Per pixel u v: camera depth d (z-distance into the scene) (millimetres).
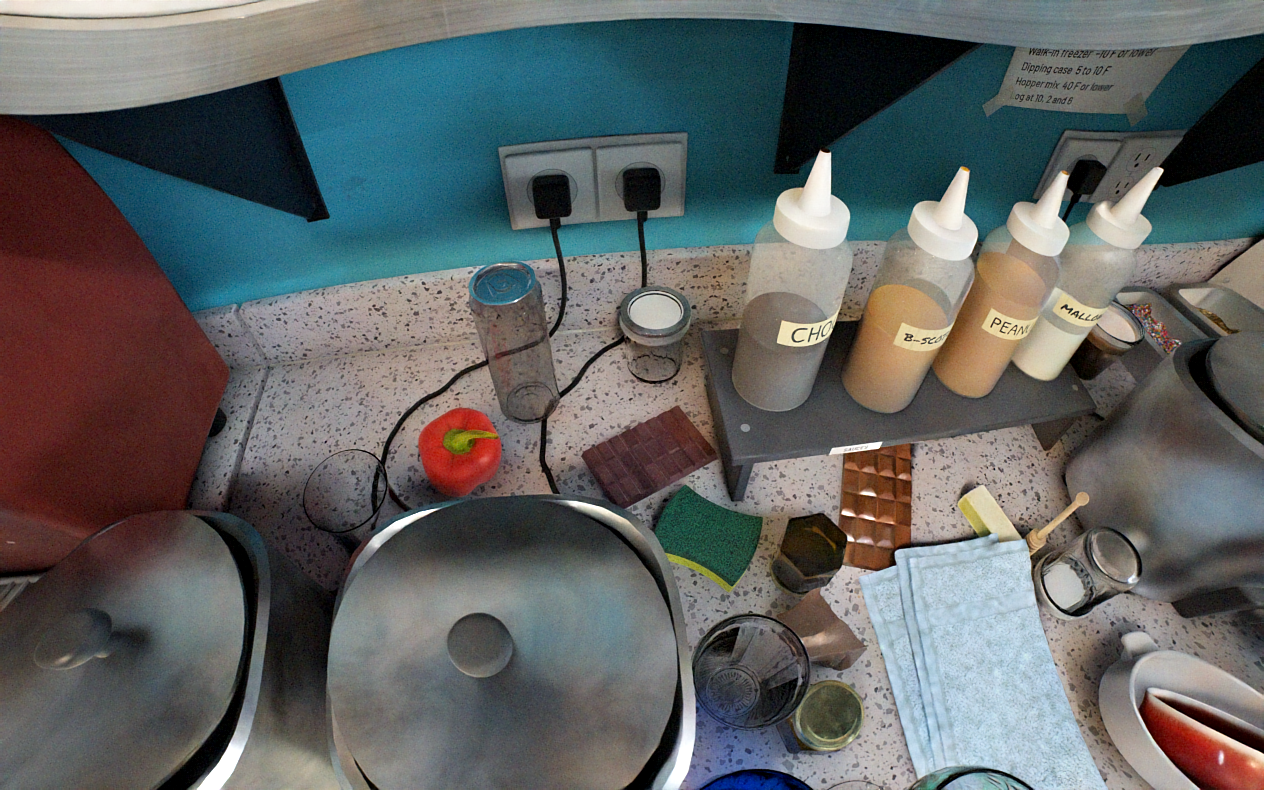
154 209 491
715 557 483
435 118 483
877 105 353
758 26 441
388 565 288
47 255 349
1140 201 370
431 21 172
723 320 699
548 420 612
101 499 378
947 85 485
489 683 247
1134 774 360
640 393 631
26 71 161
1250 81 491
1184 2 180
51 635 226
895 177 577
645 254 605
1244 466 331
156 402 459
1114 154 542
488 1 169
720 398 513
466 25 175
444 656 255
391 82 447
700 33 445
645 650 260
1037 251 377
